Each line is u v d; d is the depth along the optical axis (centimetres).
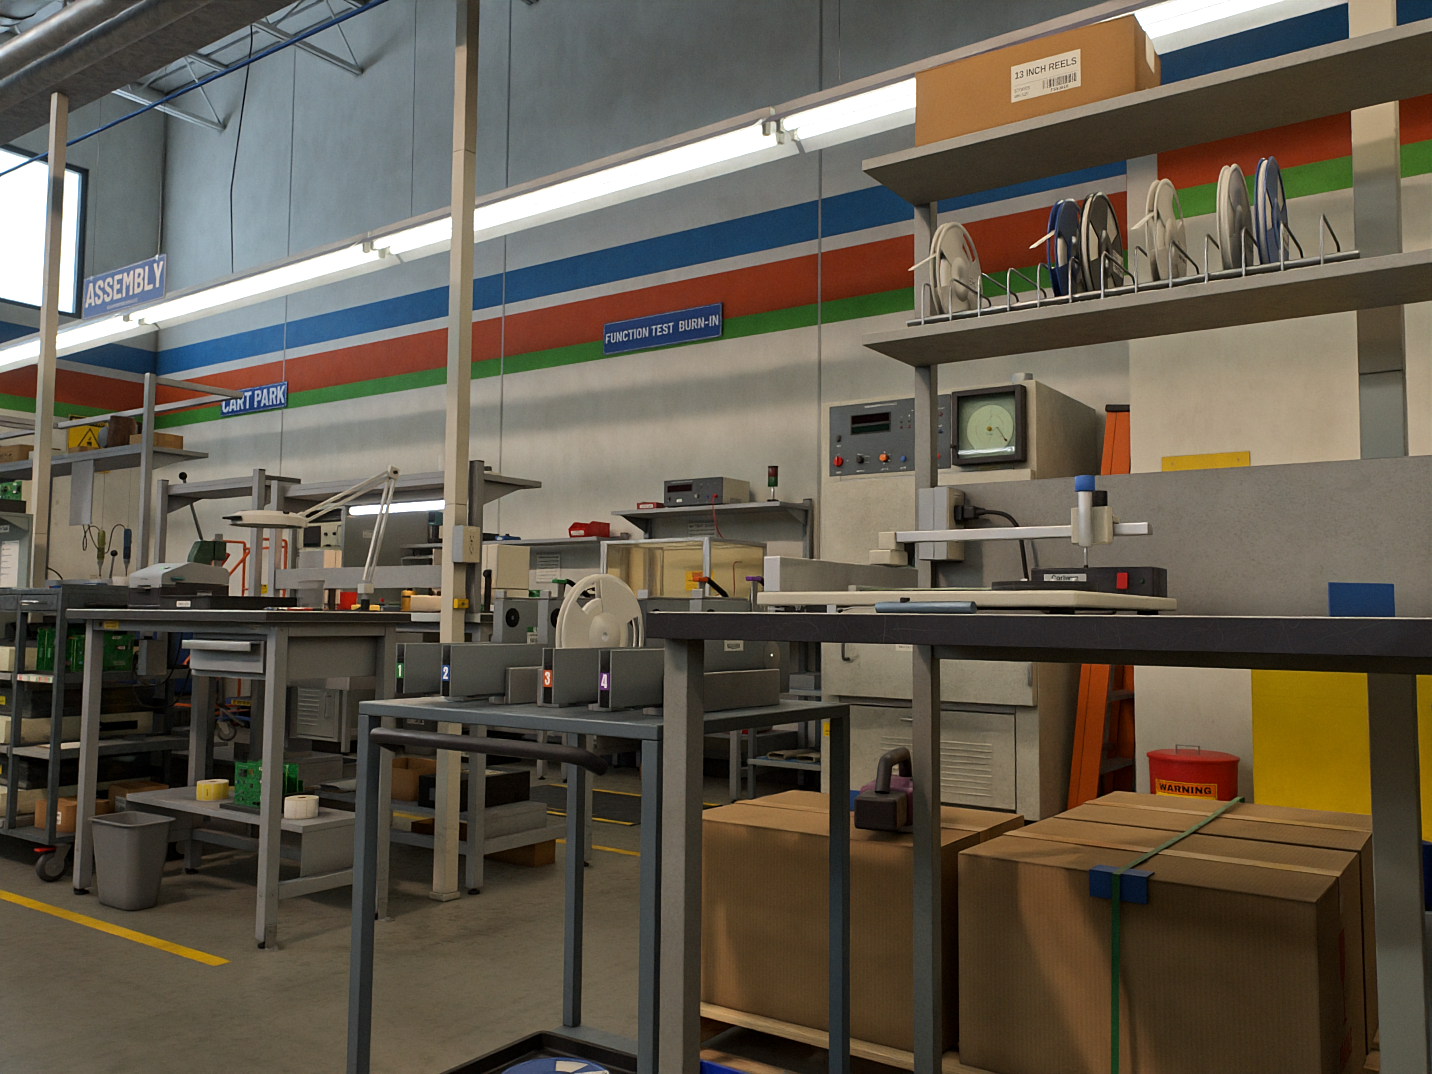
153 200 1033.2
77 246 981.7
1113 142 171.4
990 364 572.7
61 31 424.7
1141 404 465.5
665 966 134.1
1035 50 168.6
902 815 213.6
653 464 693.1
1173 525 172.0
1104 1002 186.3
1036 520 184.1
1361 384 164.8
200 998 269.2
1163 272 159.0
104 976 284.9
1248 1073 173.6
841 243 627.0
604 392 719.5
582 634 160.0
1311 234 433.6
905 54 611.7
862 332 615.9
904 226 605.4
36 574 535.3
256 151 959.2
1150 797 268.9
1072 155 176.3
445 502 373.7
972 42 589.7
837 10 638.1
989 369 572.9
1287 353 435.6
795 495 633.6
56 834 387.0
